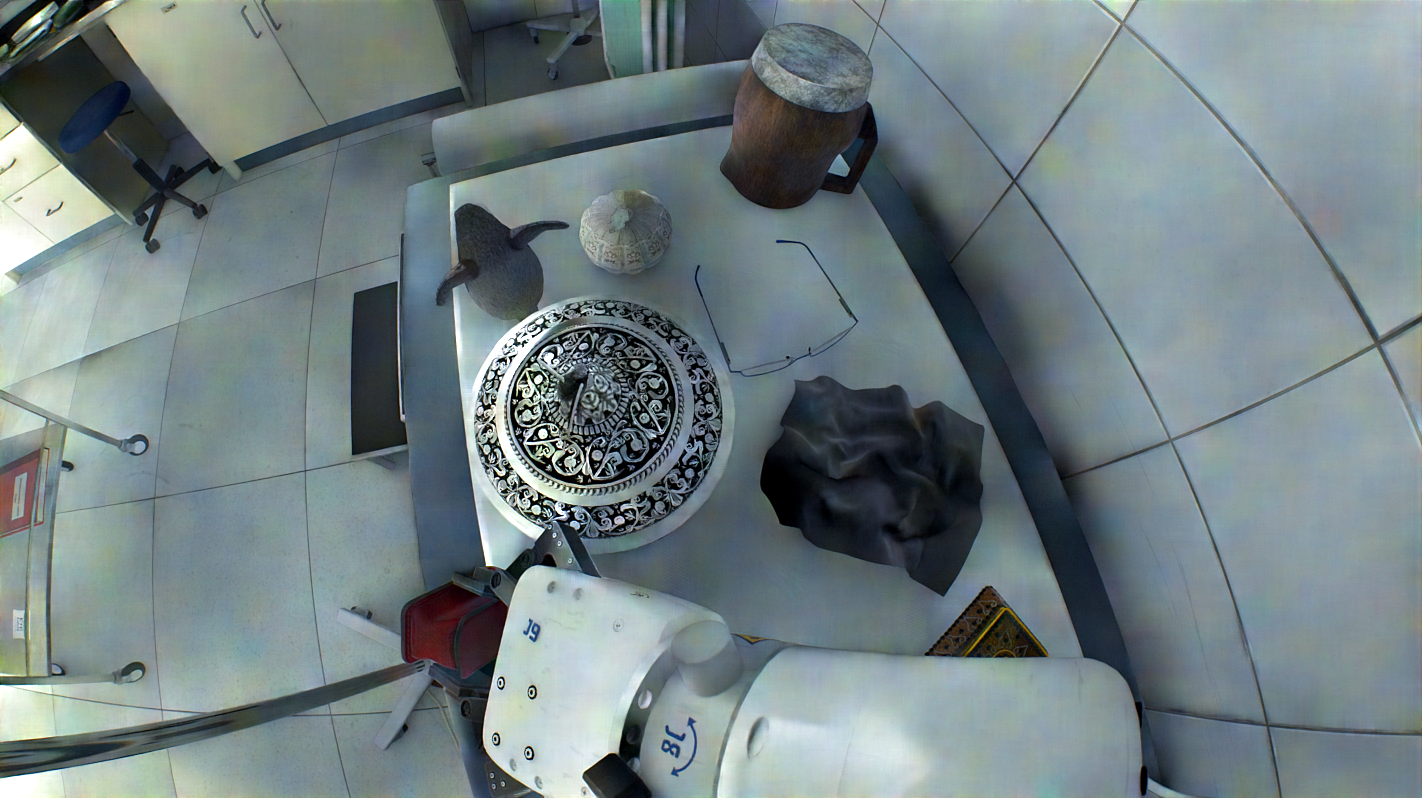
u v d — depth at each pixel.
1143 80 0.279
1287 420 0.208
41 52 0.732
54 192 1.101
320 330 1.229
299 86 1.323
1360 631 0.125
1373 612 0.120
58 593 0.745
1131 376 0.354
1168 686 0.293
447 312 0.483
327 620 0.869
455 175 0.580
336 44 1.263
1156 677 0.310
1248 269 0.231
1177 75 0.249
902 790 0.077
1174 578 0.306
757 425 0.430
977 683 0.093
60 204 1.139
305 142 1.575
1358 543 0.143
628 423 0.283
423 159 0.642
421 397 0.439
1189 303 0.286
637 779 0.108
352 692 0.494
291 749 0.702
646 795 0.107
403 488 1.036
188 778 0.599
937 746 0.081
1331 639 0.147
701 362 0.322
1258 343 0.229
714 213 0.545
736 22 1.049
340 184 1.501
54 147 1.005
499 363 0.318
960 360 0.466
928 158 0.582
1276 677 0.184
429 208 0.554
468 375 0.447
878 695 0.102
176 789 0.573
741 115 0.466
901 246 0.533
